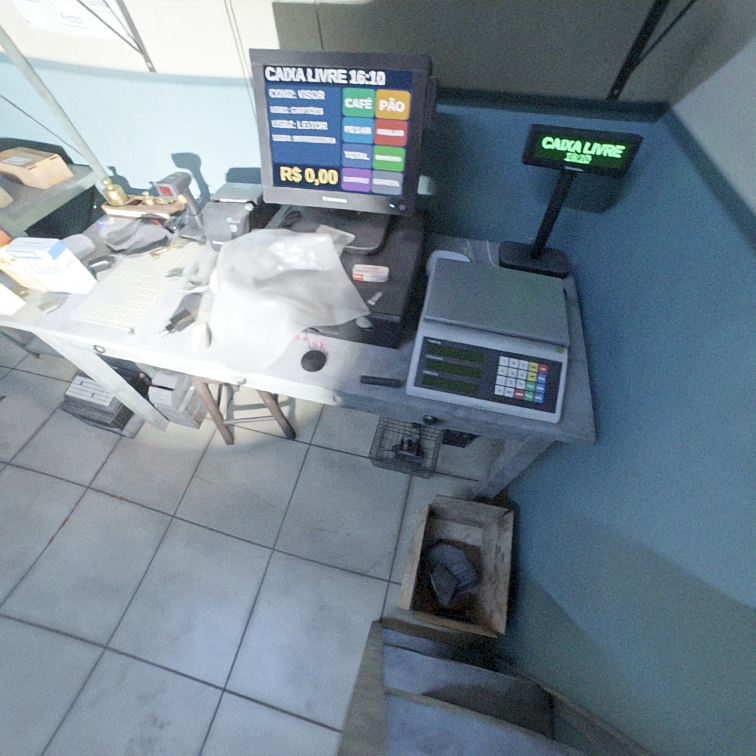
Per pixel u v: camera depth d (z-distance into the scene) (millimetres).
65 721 983
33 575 1191
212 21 735
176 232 1036
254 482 1394
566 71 668
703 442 436
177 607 1134
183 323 784
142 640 1080
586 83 675
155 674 1032
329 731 957
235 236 892
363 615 1127
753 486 364
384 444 1484
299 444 1489
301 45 732
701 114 567
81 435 1509
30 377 1700
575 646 620
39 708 1001
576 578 671
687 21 592
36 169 994
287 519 1312
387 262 770
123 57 836
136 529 1280
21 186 1033
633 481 563
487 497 1168
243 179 1052
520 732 347
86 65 874
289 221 822
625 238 737
